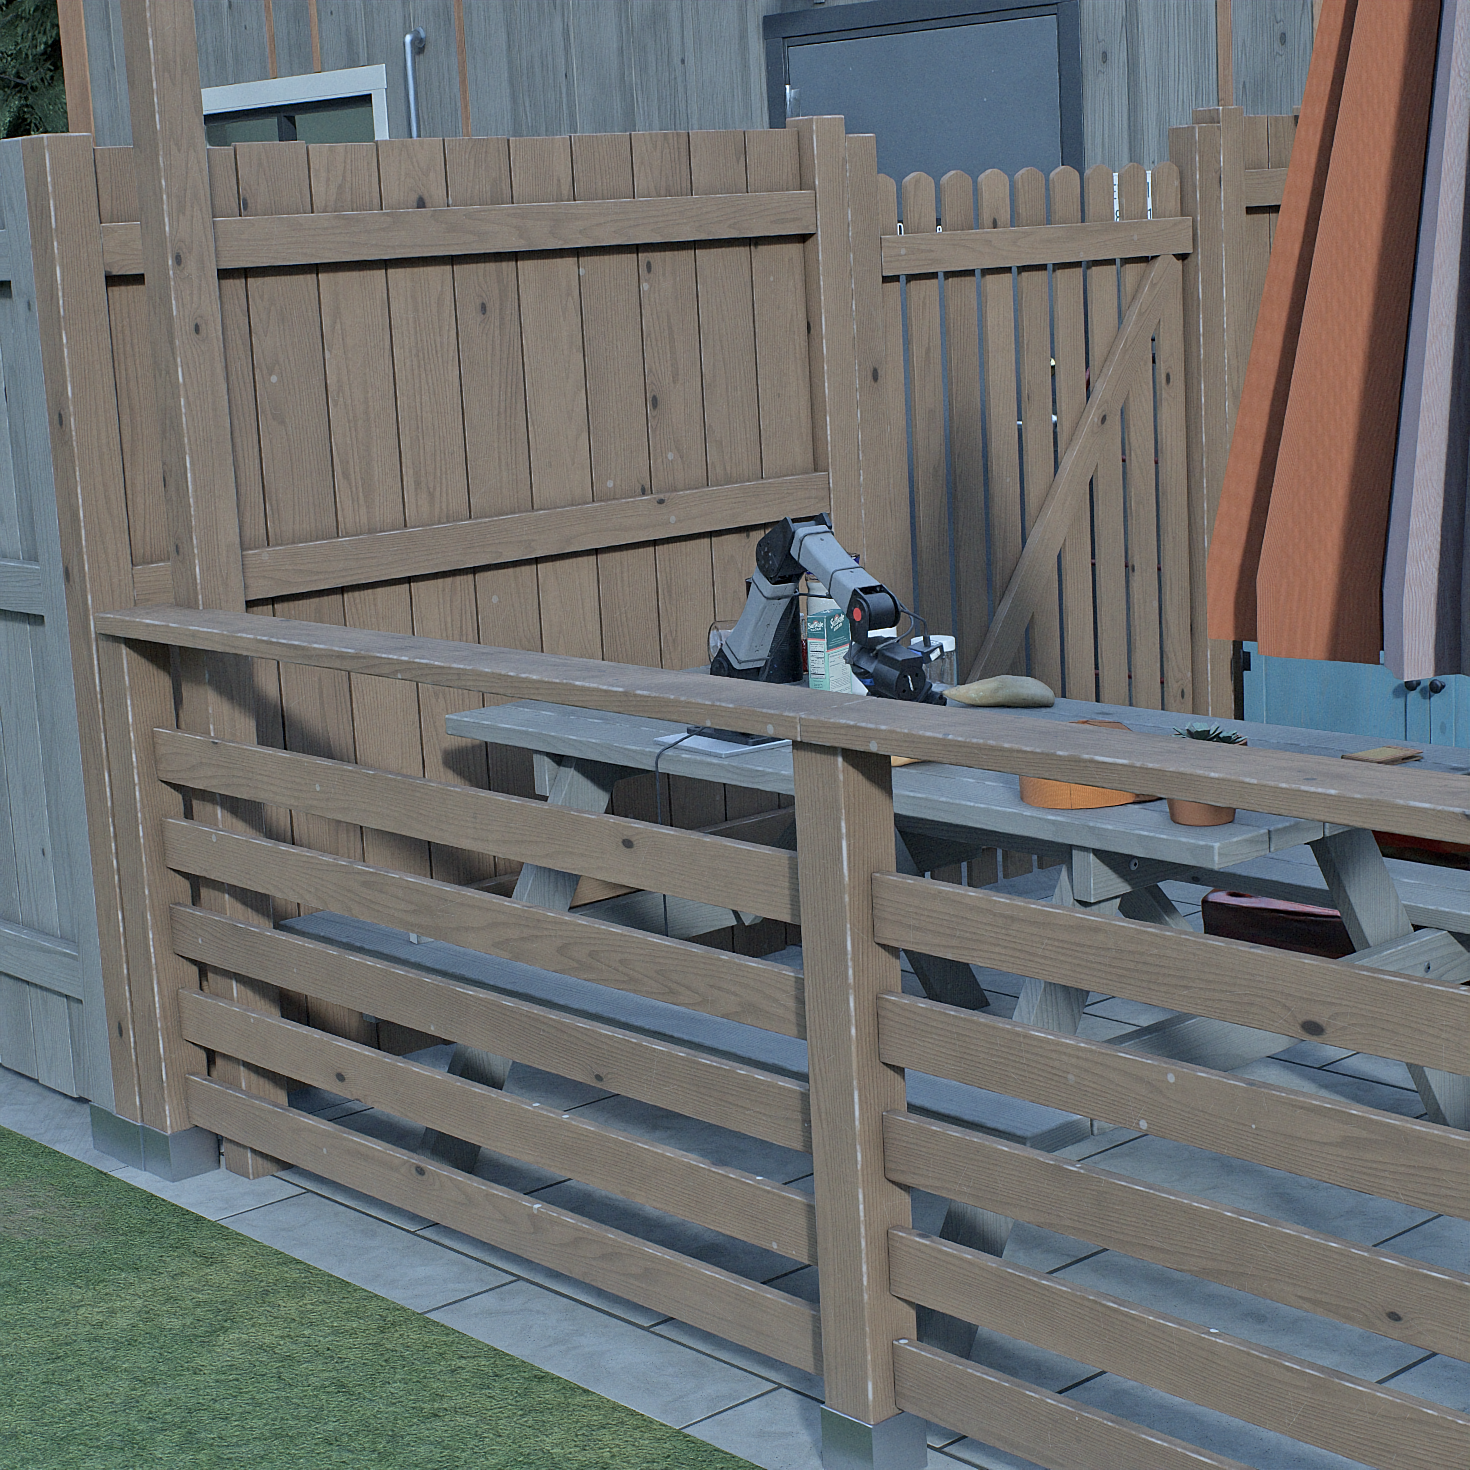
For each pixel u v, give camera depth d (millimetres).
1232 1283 3102
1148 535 6666
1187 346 6690
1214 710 6828
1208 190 6616
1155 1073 3139
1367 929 4487
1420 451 3074
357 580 5135
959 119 7944
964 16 7864
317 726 5158
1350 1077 5110
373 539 5150
